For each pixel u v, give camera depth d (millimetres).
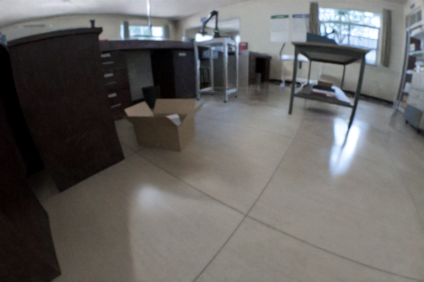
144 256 410
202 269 382
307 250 399
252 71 3879
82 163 703
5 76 402
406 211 404
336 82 3769
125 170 815
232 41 1951
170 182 730
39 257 246
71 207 552
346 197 562
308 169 768
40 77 446
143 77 2258
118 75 1470
